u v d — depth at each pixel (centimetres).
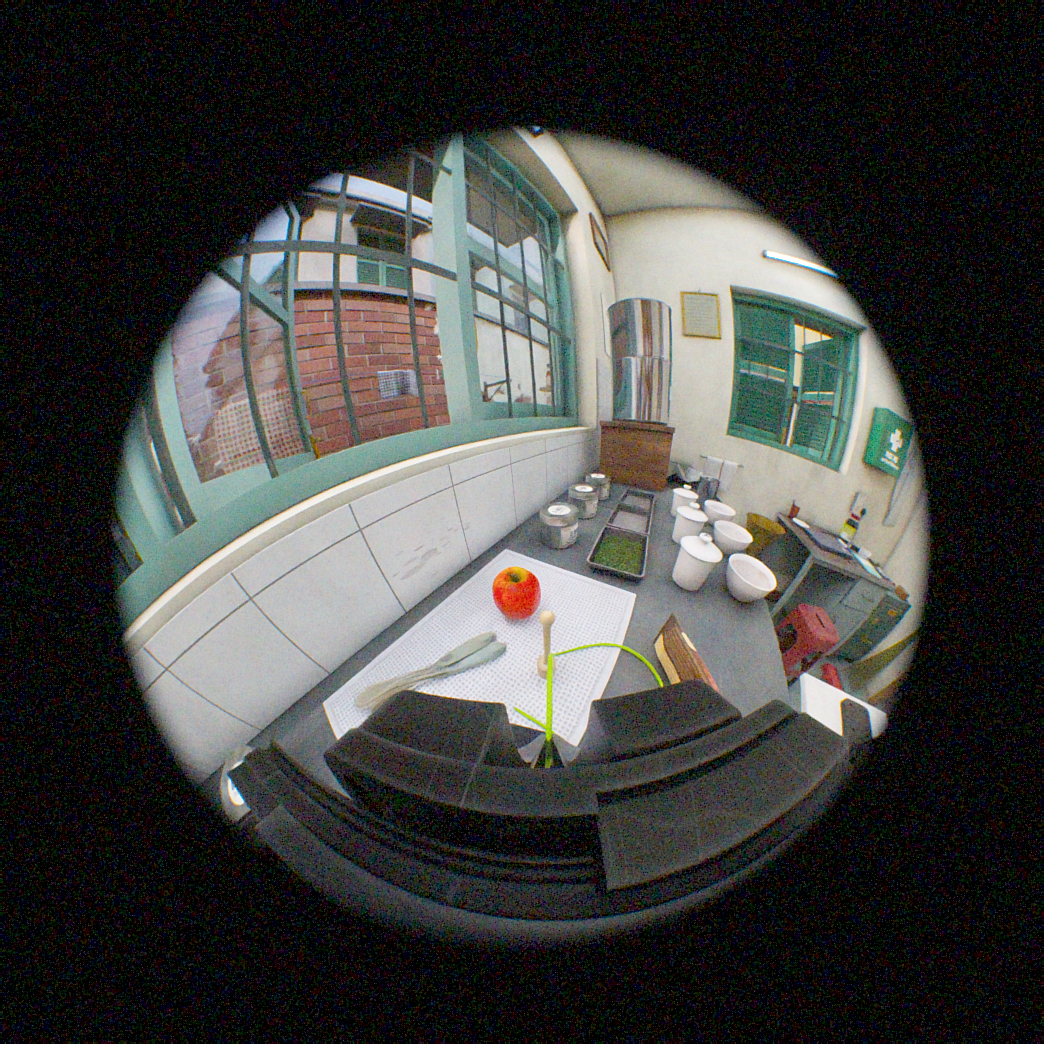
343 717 13.5
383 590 24.0
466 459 30.6
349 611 20.2
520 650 22.3
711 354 64.1
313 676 15.8
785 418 56.3
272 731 8.7
